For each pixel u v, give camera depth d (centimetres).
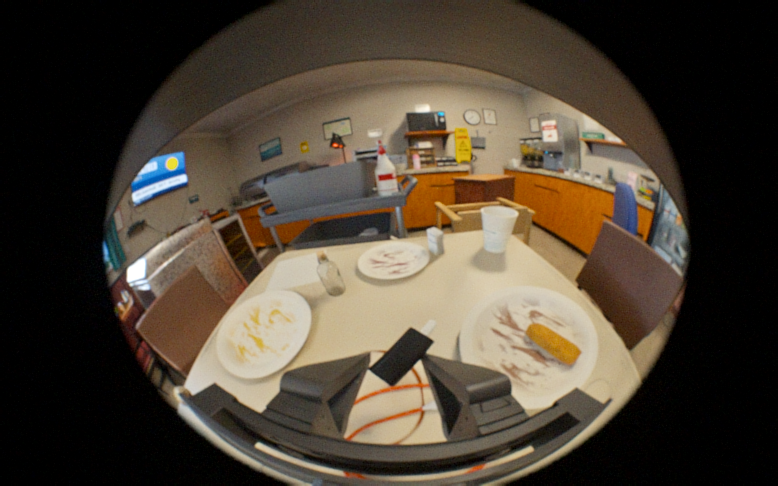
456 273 33.8
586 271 34.2
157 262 23.3
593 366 6.7
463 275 32.9
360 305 28.6
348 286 34.0
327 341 21.5
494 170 251.6
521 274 29.6
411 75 170.7
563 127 109.2
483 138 220.2
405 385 14.3
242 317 24.1
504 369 13.8
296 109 191.5
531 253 35.5
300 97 177.8
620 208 27.6
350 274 38.0
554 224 160.6
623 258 19.6
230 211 232.1
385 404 12.3
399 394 13.5
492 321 21.3
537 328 16.0
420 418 10.2
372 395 13.2
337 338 22.1
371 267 39.5
